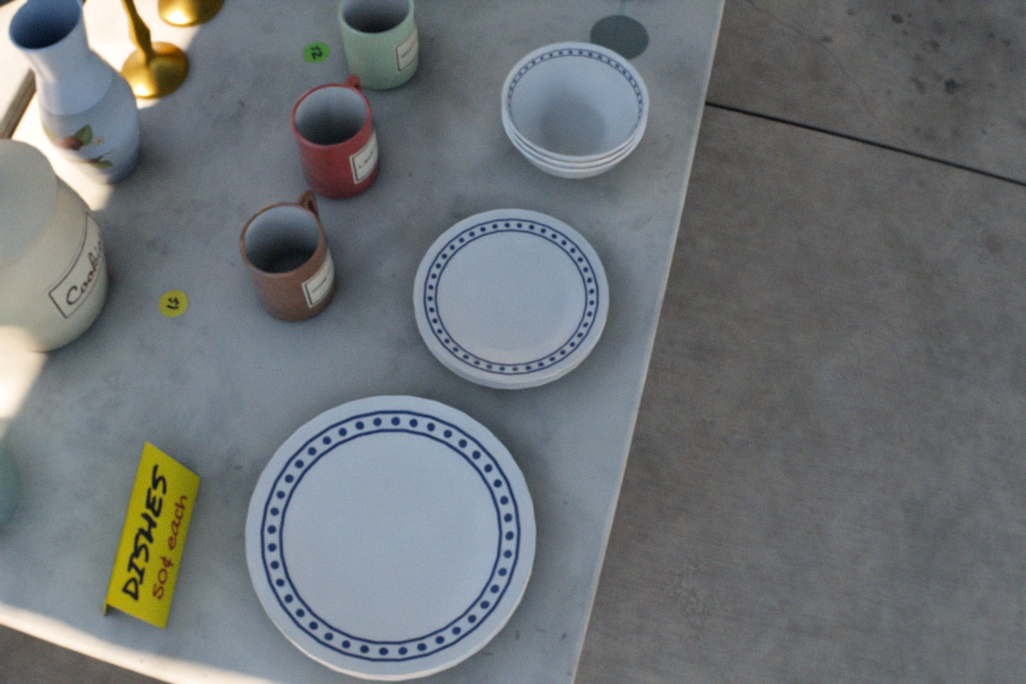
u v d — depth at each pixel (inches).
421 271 45.88
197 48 52.28
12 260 39.63
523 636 41.09
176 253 47.73
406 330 46.12
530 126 48.26
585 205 48.40
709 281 79.82
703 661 69.12
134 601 39.68
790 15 89.76
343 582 41.04
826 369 76.99
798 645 69.37
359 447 42.93
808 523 72.60
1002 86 87.01
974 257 80.48
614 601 70.79
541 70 48.43
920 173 83.47
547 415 44.58
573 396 44.88
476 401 44.85
